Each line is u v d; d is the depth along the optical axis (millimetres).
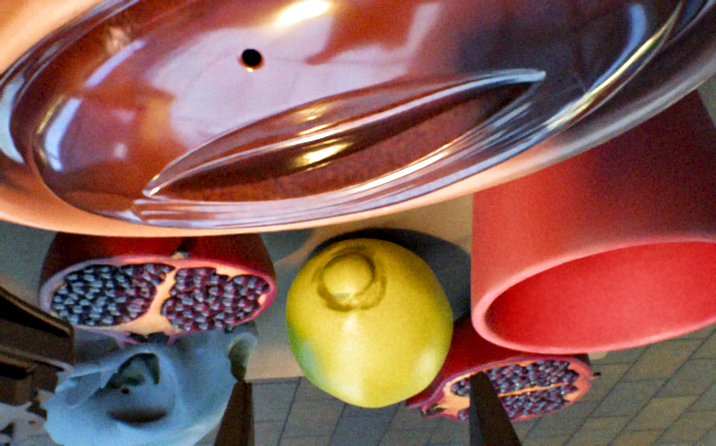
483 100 398
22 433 565
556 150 474
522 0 378
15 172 467
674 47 445
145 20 388
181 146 405
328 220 499
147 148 409
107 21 395
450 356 778
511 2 377
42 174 440
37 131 425
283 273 751
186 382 744
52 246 621
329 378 700
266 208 418
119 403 762
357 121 415
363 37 378
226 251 620
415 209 703
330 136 418
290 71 384
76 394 754
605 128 464
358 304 681
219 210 422
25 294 738
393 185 409
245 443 262
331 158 416
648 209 524
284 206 416
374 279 684
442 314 704
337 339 684
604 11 385
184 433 758
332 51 380
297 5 376
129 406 762
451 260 760
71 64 405
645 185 529
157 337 687
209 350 750
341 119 415
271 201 415
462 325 788
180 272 620
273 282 641
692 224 523
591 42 389
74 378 757
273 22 378
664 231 520
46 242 690
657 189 529
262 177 419
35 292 738
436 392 791
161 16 386
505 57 385
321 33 378
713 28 431
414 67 383
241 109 393
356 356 686
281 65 383
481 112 398
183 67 389
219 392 750
